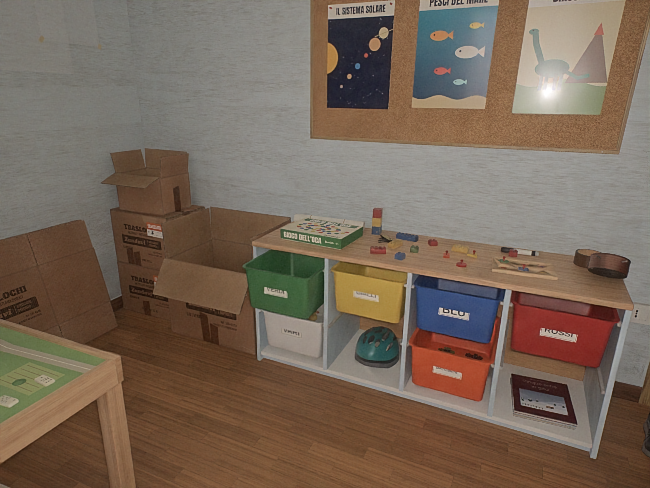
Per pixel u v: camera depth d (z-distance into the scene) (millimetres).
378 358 1987
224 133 2396
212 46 2277
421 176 2025
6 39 1925
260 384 1984
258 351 2144
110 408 1267
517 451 1640
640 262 1771
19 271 2022
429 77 1880
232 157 2418
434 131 1934
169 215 2360
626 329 1453
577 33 1637
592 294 1485
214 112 2384
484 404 1806
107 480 1498
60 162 2206
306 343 2027
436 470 1549
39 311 2085
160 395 1908
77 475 1517
